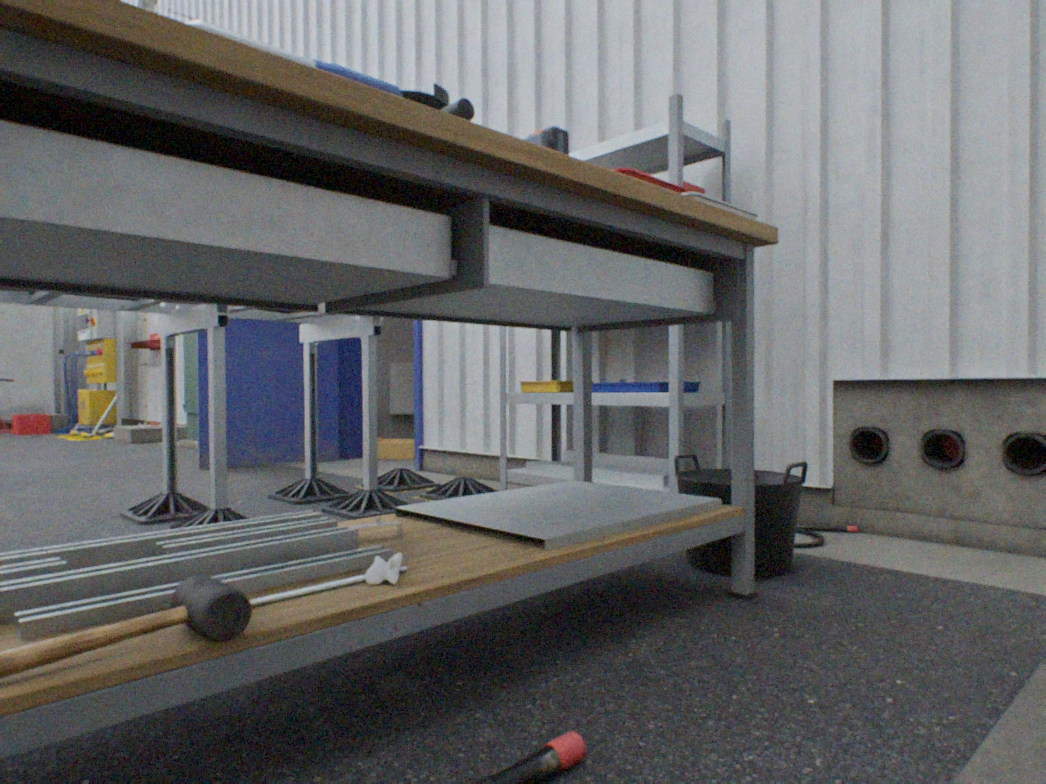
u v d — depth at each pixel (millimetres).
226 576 977
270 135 814
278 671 827
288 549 1106
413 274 1046
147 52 687
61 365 9223
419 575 1049
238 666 793
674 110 2350
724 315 1647
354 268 991
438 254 1070
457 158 1011
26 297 2397
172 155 991
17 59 644
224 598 770
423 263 1050
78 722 683
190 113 752
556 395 2769
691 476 2076
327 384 4732
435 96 1071
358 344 4937
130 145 949
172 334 2706
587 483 1887
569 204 1184
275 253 887
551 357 3228
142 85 718
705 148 2608
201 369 4279
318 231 929
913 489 2255
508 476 2979
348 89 835
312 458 3201
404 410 5404
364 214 978
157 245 825
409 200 1236
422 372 4165
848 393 2397
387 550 1123
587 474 1990
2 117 849
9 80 659
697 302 1593
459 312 1579
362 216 976
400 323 5485
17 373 8925
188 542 1098
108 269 988
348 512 2704
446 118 940
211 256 895
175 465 2748
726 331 2583
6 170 692
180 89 744
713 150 2631
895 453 2292
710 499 1609
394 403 5347
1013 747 949
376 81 897
